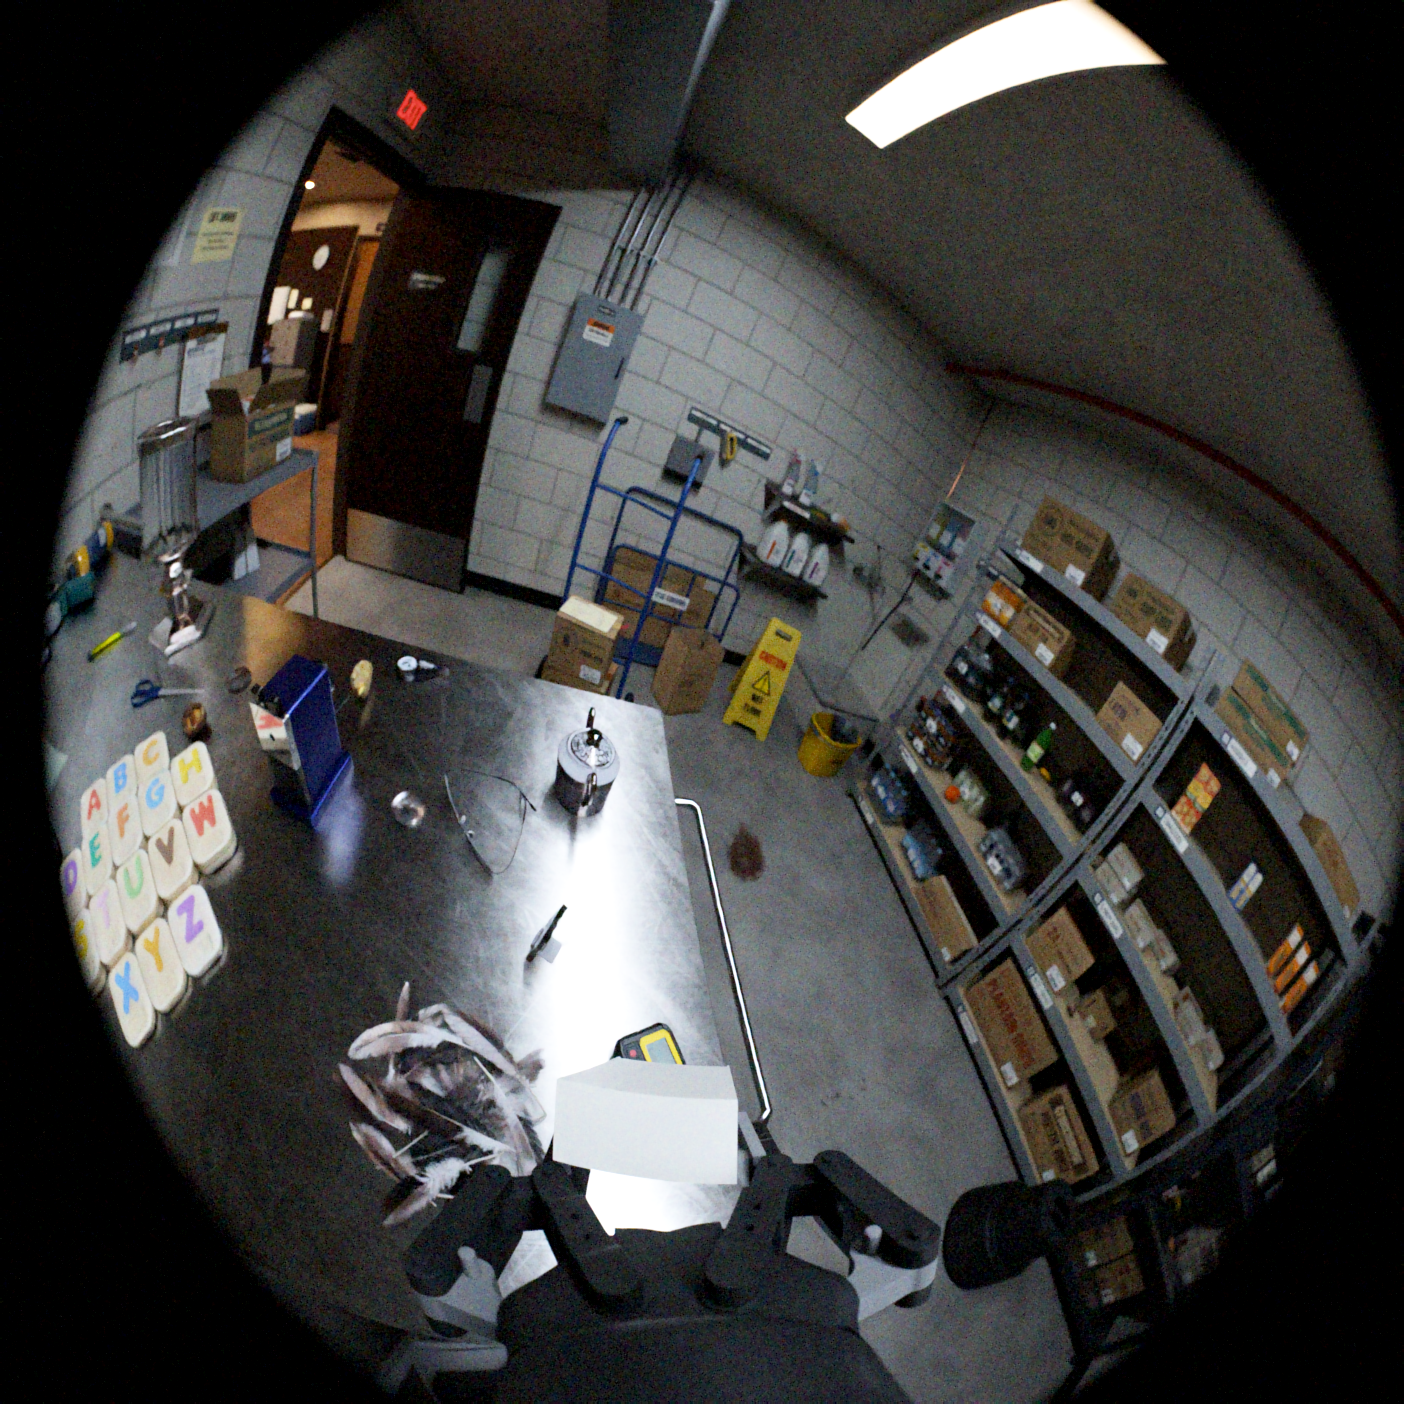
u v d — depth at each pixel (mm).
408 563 1971
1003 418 2227
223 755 232
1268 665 690
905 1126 1057
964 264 1208
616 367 1801
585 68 598
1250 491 651
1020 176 545
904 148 733
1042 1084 1196
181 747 181
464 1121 191
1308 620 459
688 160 1251
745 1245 54
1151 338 681
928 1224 53
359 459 1553
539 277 1482
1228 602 899
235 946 146
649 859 506
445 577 2092
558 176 1169
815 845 2075
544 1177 77
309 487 2082
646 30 322
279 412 610
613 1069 139
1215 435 690
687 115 833
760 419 2234
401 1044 209
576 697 665
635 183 1305
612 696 2209
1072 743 1664
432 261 1149
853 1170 85
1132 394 1044
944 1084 1235
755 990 1334
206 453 451
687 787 1974
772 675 2464
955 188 793
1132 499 1393
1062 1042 1006
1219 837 845
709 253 1631
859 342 2063
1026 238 794
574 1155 87
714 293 1769
